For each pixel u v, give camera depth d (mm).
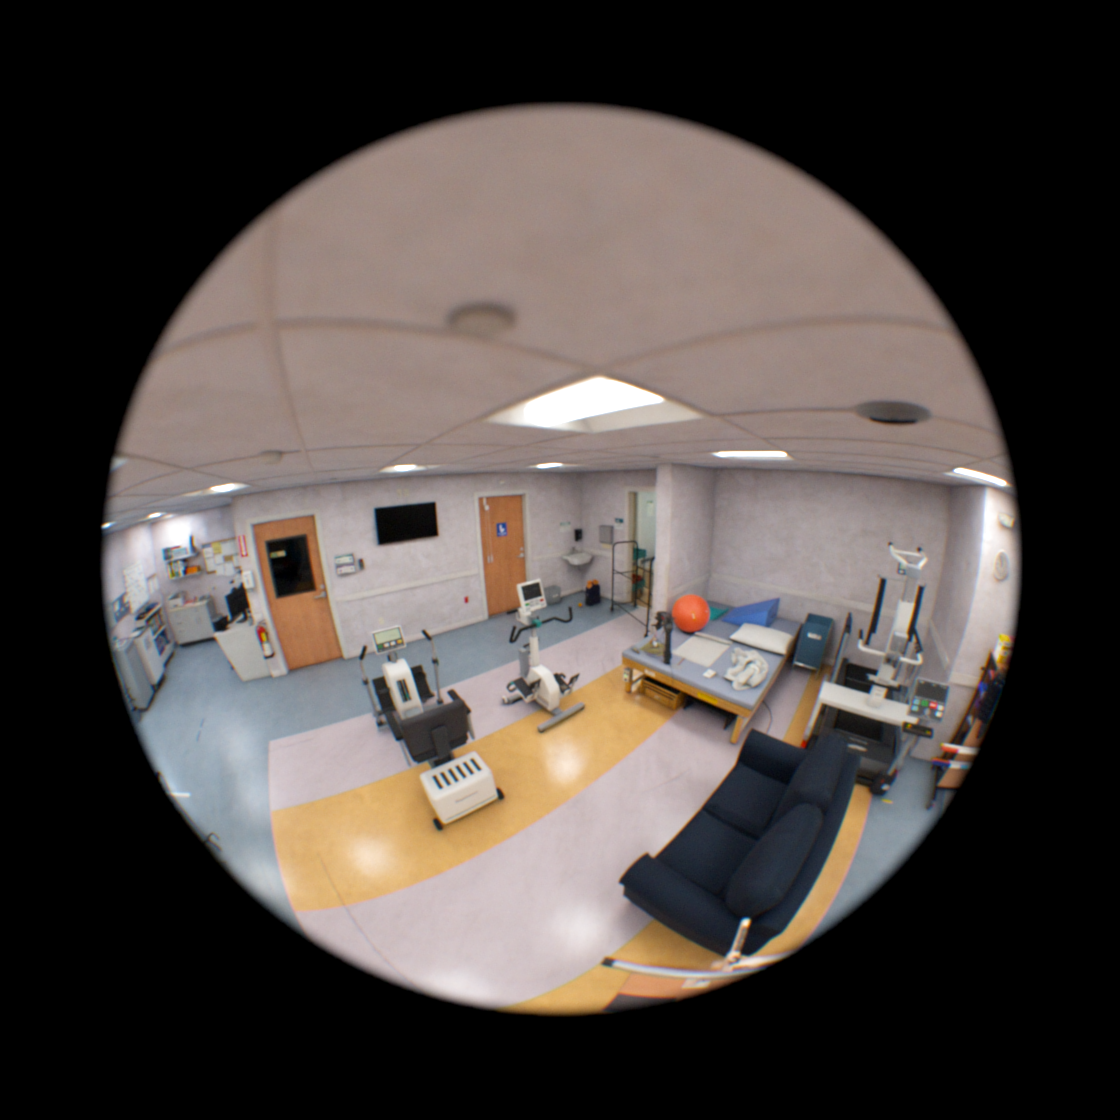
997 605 879
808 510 3352
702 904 767
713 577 4551
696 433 1408
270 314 217
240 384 363
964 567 1406
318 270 186
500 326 387
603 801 2008
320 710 2815
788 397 680
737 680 2497
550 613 5698
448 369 568
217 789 1292
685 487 3746
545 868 1470
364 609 4094
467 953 810
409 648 4395
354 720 2761
